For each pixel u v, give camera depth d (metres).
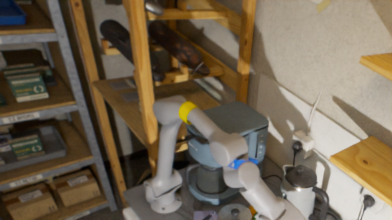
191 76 1.257
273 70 1.217
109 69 1.830
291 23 1.068
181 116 0.734
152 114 1.049
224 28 1.316
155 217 1.014
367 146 0.963
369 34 0.899
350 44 0.952
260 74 1.255
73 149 1.615
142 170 2.274
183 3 1.057
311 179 1.068
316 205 1.286
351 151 0.916
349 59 0.976
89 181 1.782
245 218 0.970
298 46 1.088
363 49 0.930
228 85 1.391
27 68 1.325
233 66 1.375
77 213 1.734
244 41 1.181
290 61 1.140
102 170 1.712
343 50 0.977
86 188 1.764
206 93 1.570
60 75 1.524
